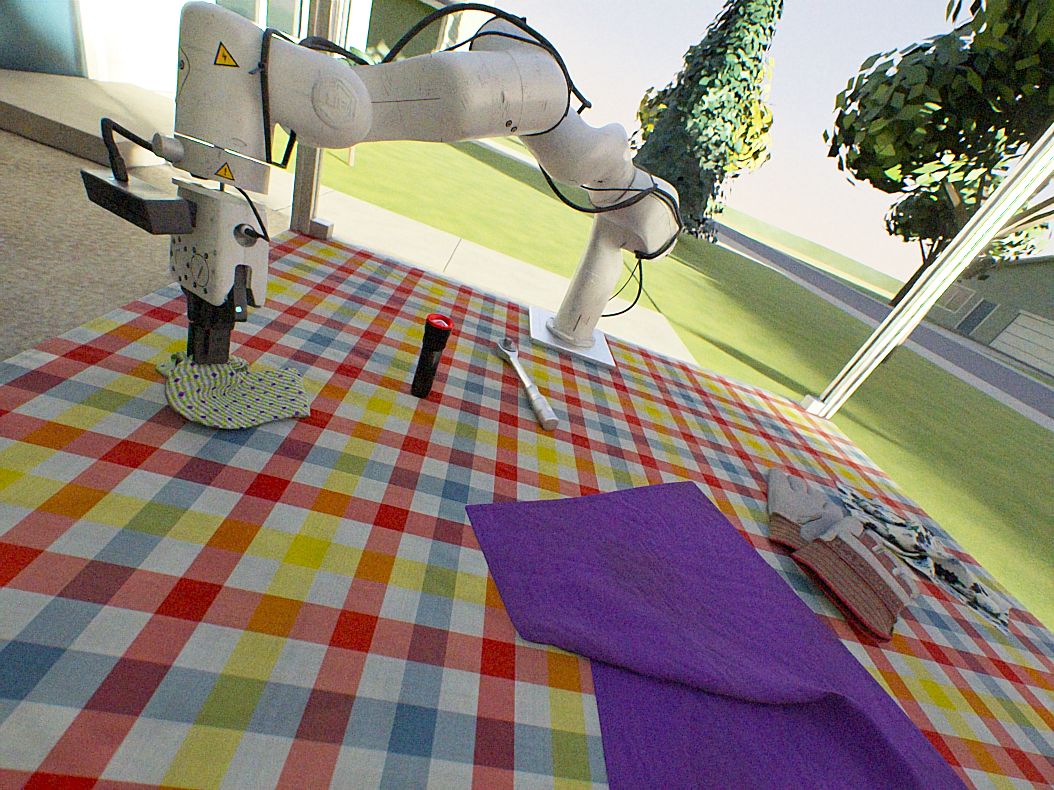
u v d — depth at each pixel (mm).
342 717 313
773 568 622
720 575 573
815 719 448
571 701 378
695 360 3806
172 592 339
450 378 731
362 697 327
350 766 294
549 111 550
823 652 528
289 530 413
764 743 409
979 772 470
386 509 471
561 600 454
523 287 3754
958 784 448
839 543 667
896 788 411
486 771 318
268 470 459
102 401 456
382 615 380
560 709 370
